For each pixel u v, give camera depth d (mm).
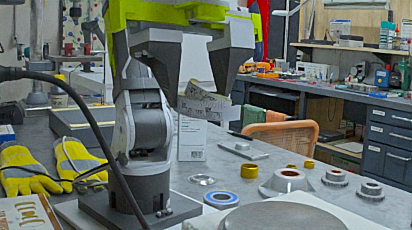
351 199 686
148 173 532
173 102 374
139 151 570
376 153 2235
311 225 448
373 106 2235
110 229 518
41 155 865
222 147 999
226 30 410
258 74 3101
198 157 887
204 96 384
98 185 661
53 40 4456
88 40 3084
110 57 556
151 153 589
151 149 592
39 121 1214
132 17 341
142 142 521
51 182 659
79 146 825
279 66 3930
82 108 336
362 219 490
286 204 510
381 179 2211
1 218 420
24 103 1348
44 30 4371
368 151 2284
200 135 878
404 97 2226
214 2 378
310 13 3339
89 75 2931
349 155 2444
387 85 2592
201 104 363
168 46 356
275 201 519
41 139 1002
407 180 2059
